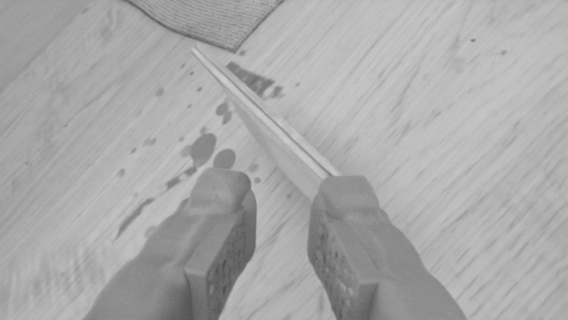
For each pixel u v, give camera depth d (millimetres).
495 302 171
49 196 327
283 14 313
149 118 321
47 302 275
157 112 320
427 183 206
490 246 182
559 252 170
